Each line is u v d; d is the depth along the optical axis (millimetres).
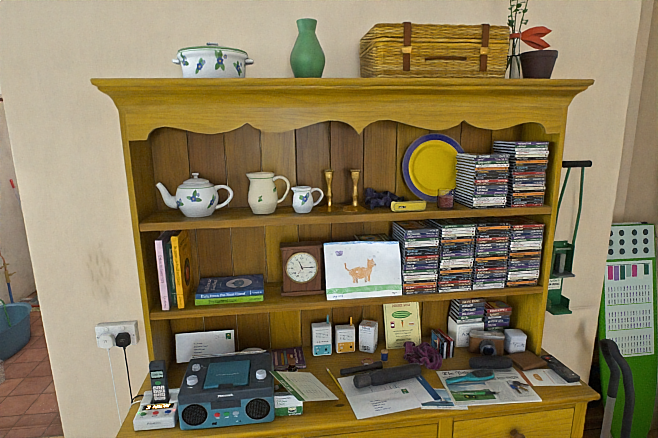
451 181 1572
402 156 1564
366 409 1297
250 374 1286
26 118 1414
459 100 1315
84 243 1531
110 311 1600
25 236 4698
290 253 1436
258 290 1424
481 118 1344
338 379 1459
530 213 1445
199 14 1415
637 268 2220
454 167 1576
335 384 1432
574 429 1401
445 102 1312
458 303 1629
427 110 1315
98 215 1516
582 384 1407
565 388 1387
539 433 1384
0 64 1368
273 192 1378
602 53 1637
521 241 1476
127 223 1536
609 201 1787
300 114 1265
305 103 1256
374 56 1281
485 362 1483
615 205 2555
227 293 1408
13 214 4496
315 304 1412
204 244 1537
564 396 1346
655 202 2353
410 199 1606
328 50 1497
